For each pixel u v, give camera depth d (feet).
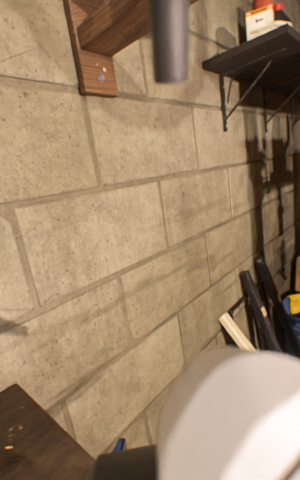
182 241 2.788
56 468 1.073
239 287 3.788
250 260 4.013
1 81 1.494
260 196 4.161
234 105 3.415
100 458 0.280
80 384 1.972
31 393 1.691
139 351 2.381
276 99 4.438
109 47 1.768
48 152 1.693
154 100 2.382
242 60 2.774
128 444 2.341
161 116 2.432
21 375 1.640
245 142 3.693
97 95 1.897
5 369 1.571
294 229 5.523
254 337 4.320
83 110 1.875
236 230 3.638
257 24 2.564
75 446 1.152
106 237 2.056
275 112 4.016
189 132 2.750
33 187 1.636
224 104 3.198
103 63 1.872
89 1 1.768
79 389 1.962
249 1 3.575
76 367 1.920
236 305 3.647
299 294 4.899
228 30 3.213
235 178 3.532
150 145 2.349
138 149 2.248
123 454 0.280
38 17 1.605
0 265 1.523
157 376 2.579
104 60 1.876
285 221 5.087
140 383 2.411
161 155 2.460
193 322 2.985
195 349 3.042
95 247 1.987
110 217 2.074
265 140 4.195
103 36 1.624
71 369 1.891
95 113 1.926
